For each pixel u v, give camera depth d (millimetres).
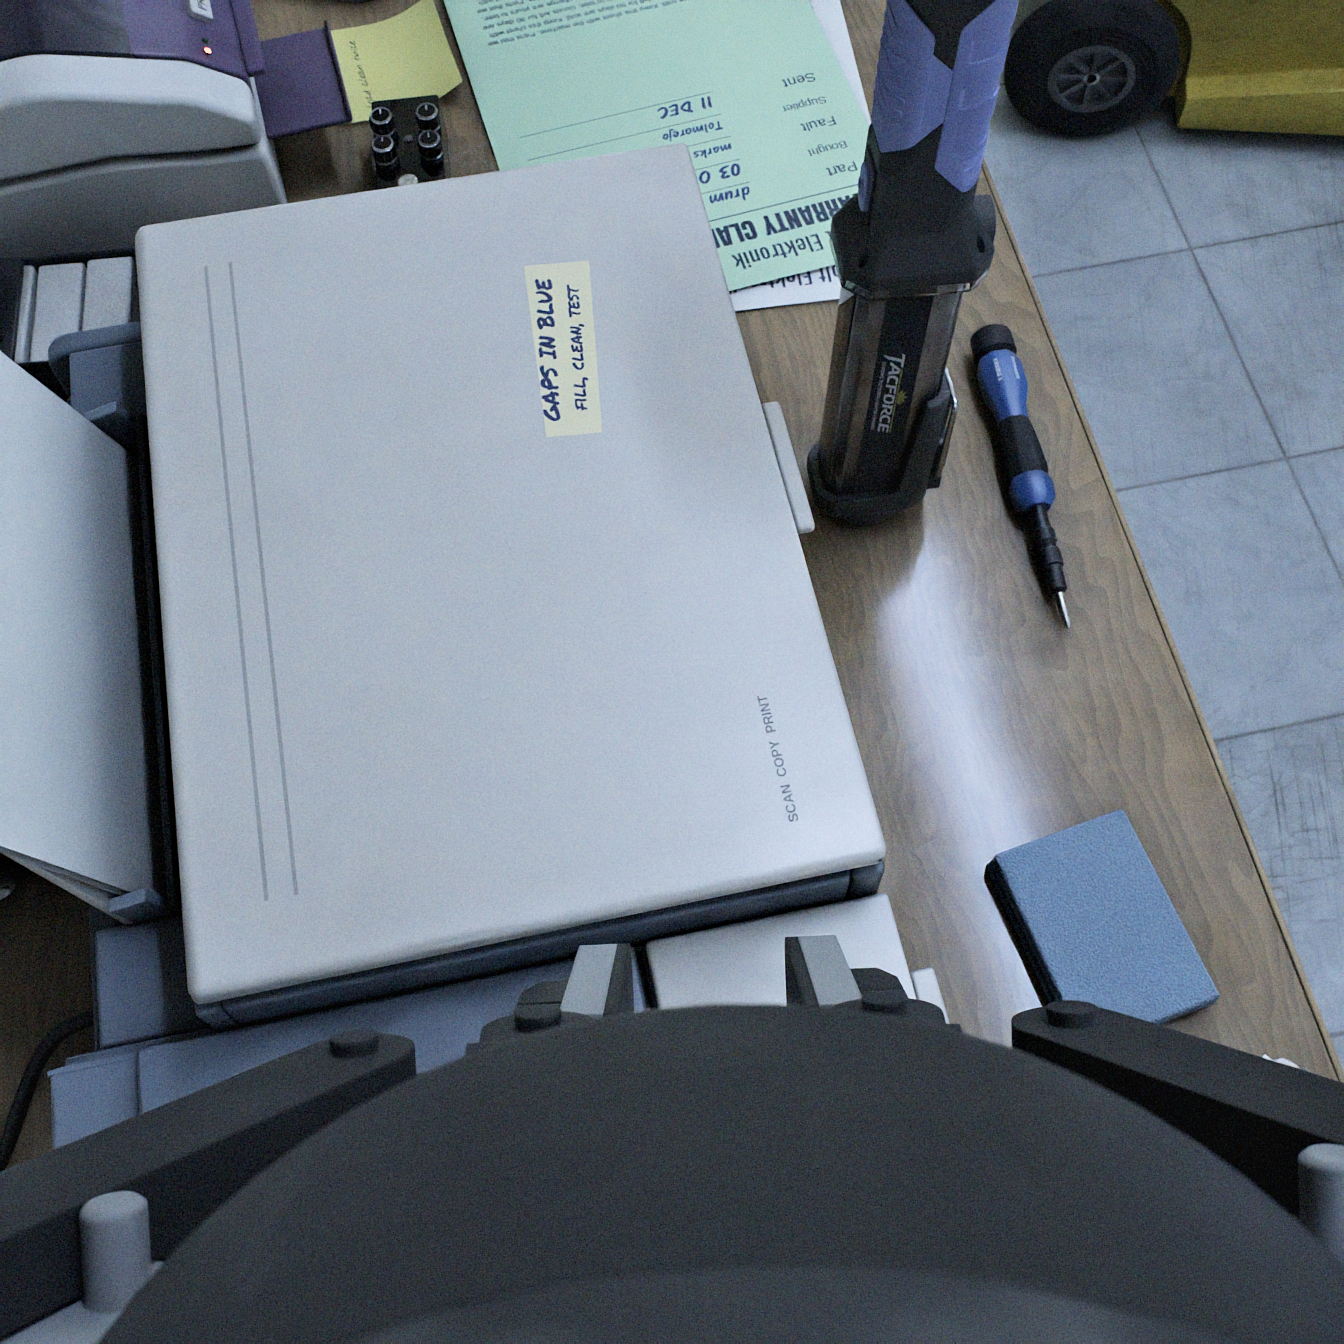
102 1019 552
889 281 601
